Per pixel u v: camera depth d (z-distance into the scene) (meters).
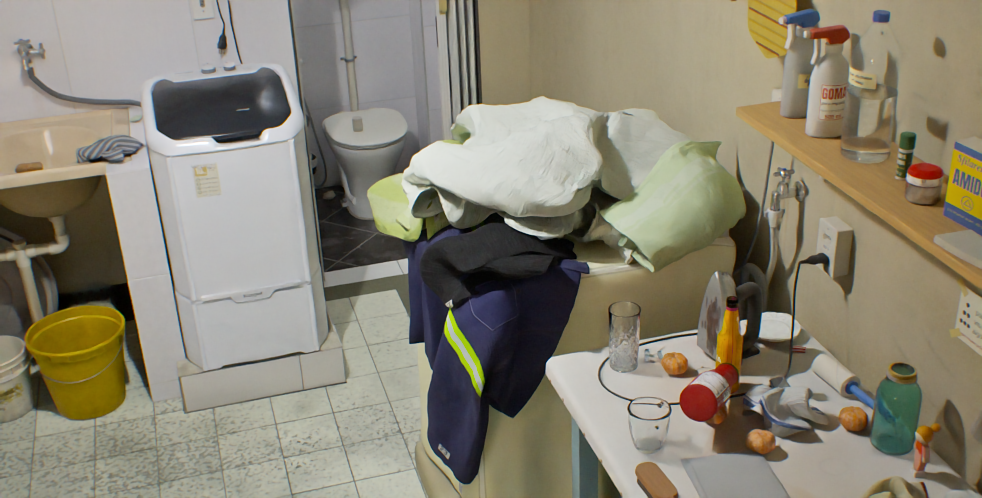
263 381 4.077
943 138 2.201
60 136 4.124
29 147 4.106
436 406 2.906
